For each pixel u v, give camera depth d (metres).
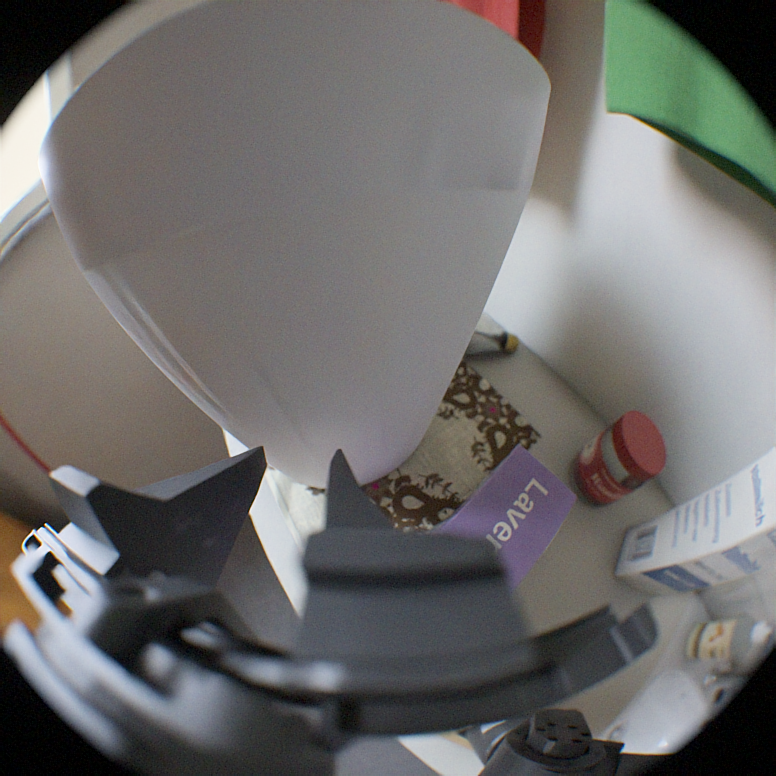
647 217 0.139
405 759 0.306
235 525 0.080
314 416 0.106
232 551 0.884
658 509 0.196
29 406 0.264
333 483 0.074
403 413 0.138
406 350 0.092
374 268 0.058
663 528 0.133
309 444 0.131
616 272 0.201
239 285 0.050
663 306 0.167
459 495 0.233
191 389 0.092
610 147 0.126
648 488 0.216
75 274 0.257
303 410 0.101
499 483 0.167
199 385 0.085
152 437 0.654
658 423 0.211
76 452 0.449
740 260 0.066
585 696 0.082
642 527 0.165
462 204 0.053
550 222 0.242
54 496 0.412
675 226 0.116
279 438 0.123
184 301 0.050
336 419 0.113
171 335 0.060
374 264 0.057
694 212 0.090
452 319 0.095
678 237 0.119
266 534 0.205
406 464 0.253
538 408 0.295
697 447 0.162
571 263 0.247
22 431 0.254
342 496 0.066
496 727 0.064
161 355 0.072
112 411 0.502
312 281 0.055
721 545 0.058
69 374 0.349
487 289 0.103
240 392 0.086
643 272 0.173
